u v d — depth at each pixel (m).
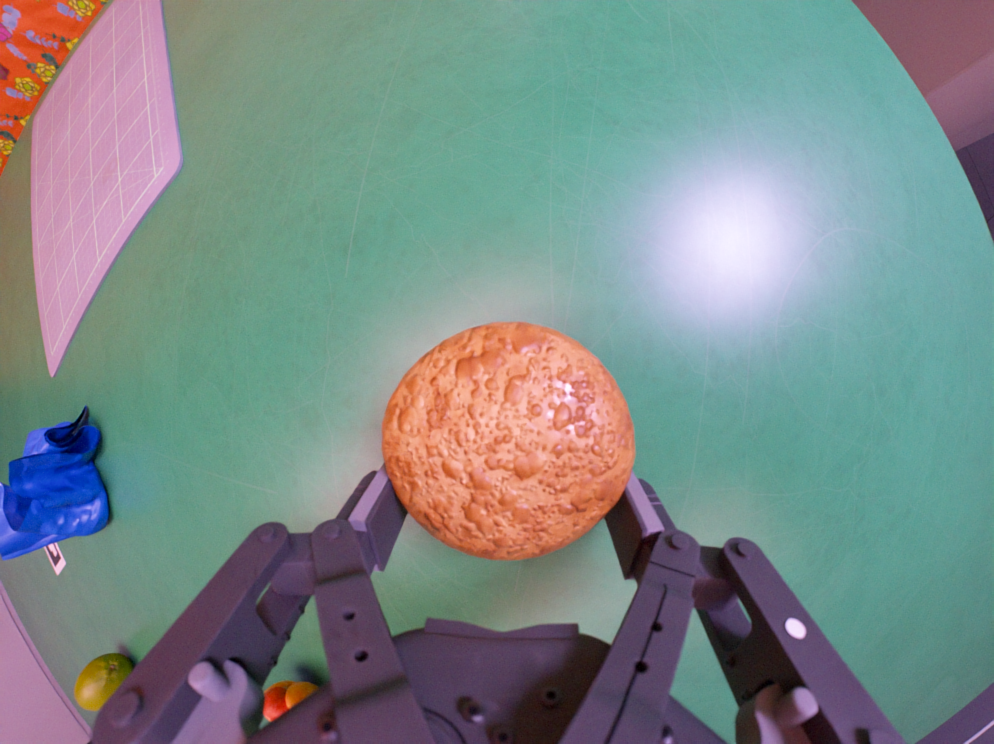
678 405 0.117
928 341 0.098
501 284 0.120
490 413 0.084
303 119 0.124
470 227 0.120
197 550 0.147
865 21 0.085
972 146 0.693
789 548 0.114
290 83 0.123
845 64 0.092
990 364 0.091
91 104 0.142
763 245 0.109
